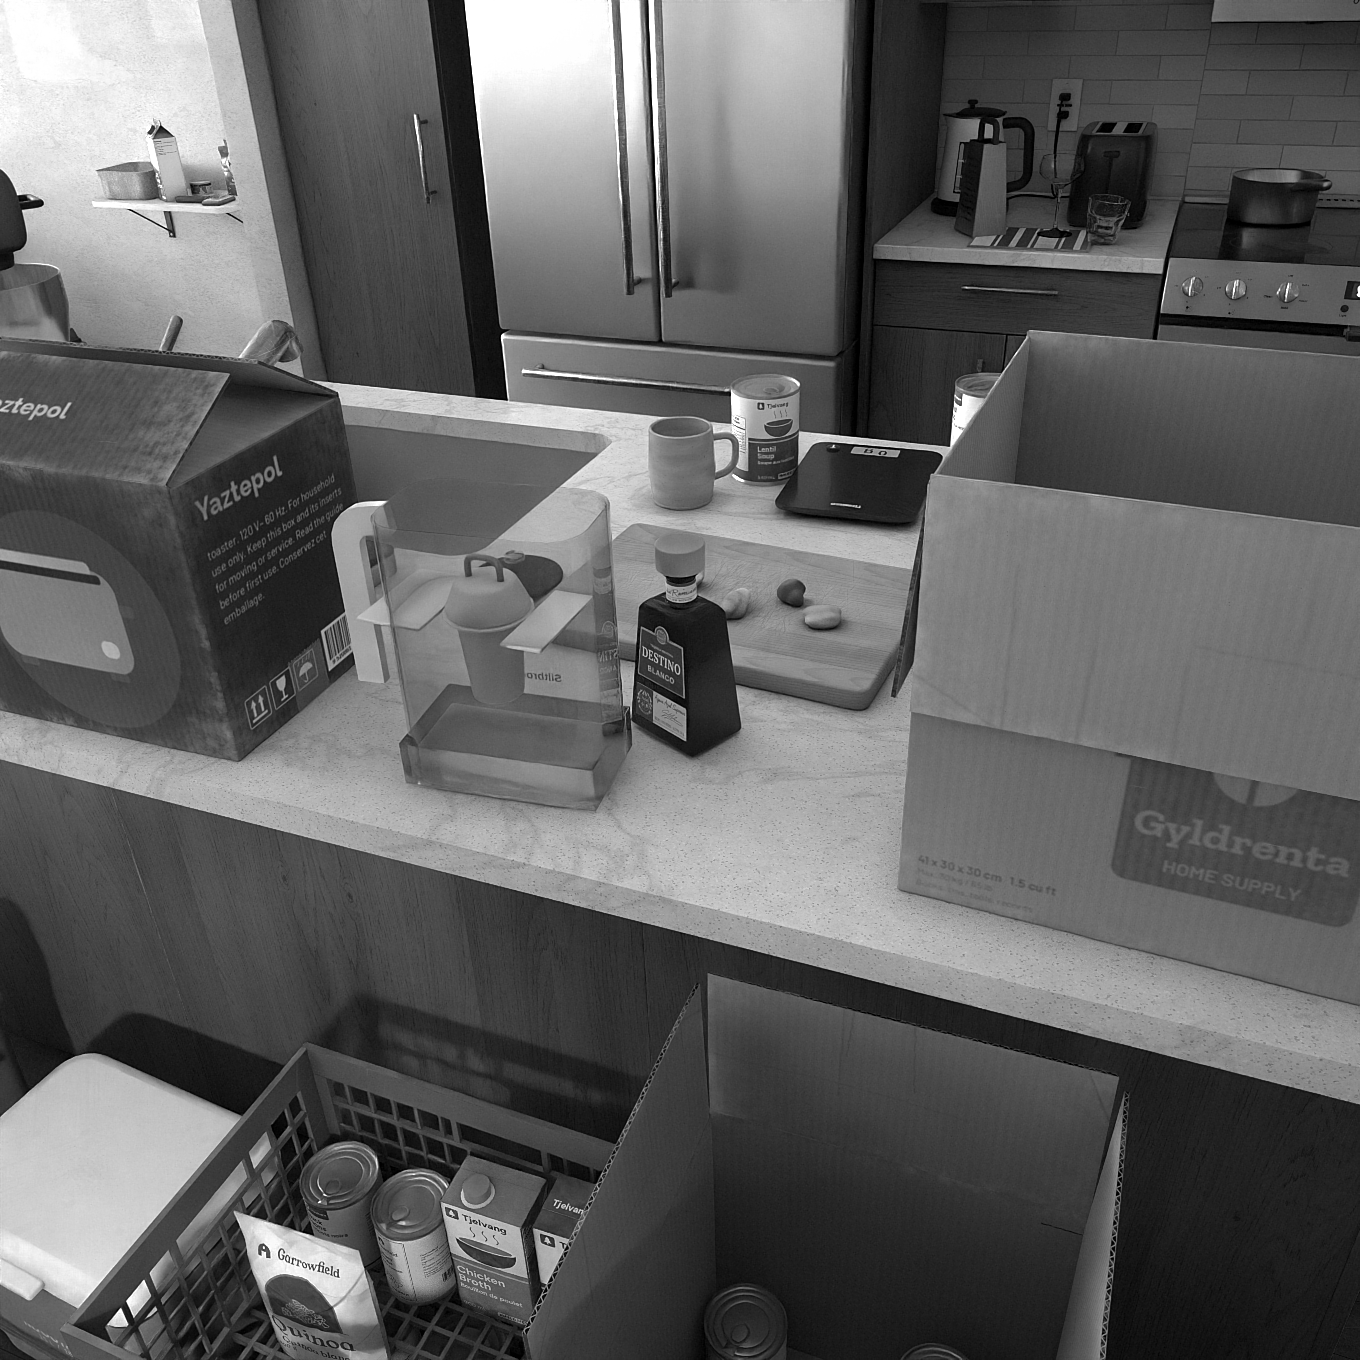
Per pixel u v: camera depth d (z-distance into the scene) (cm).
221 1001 172.9
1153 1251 128.3
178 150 398.5
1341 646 67.0
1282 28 274.4
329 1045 168.1
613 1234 86.8
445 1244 130.6
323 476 109.8
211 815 152.3
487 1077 157.8
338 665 116.5
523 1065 153.6
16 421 99.5
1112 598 71.0
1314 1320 124.6
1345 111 277.5
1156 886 79.7
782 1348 109.8
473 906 142.0
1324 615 66.7
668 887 90.0
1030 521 71.1
